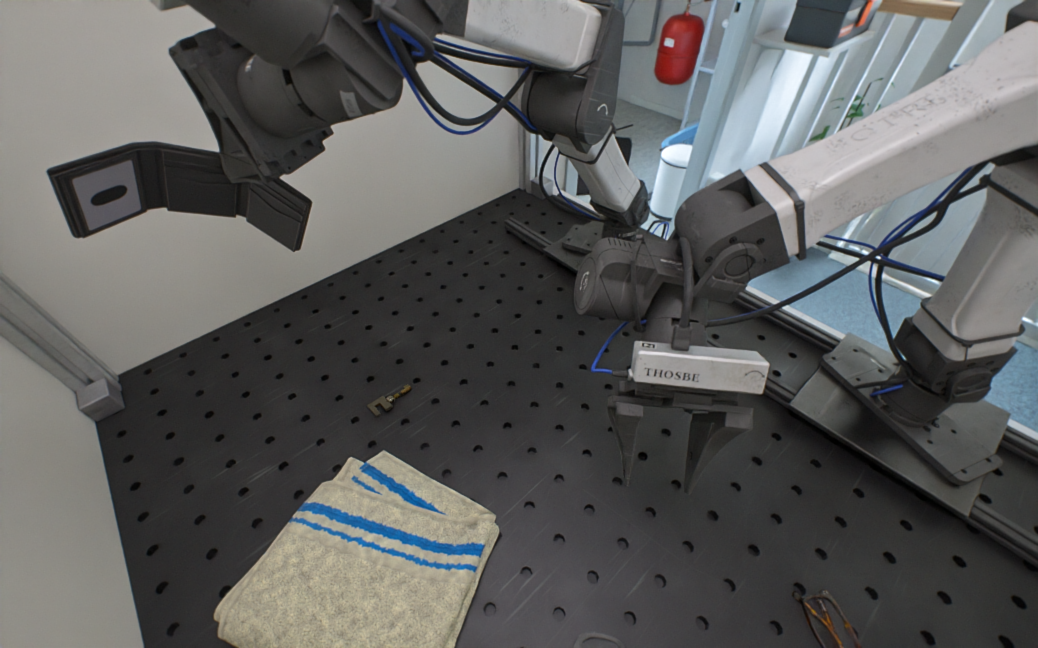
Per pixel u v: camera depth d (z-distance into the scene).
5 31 0.434
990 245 0.372
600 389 0.634
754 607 0.443
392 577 0.445
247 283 0.734
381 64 0.281
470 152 0.894
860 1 1.445
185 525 0.515
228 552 0.493
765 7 1.575
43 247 0.540
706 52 2.982
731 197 0.347
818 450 0.559
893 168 0.298
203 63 0.288
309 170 0.701
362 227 0.822
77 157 0.517
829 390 0.591
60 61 0.468
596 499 0.523
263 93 0.299
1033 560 0.459
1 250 0.517
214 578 0.475
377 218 0.833
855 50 2.346
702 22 2.772
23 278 0.543
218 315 0.731
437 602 0.424
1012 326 0.416
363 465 0.540
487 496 0.529
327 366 0.678
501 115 0.895
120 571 0.470
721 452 0.561
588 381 0.644
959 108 0.276
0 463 0.402
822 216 0.319
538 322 0.731
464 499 0.514
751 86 1.830
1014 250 0.356
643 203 0.707
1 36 0.434
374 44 0.270
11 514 0.378
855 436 0.542
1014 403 1.540
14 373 0.507
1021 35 0.277
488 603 0.455
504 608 0.448
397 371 0.667
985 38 2.021
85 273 0.582
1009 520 0.475
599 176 0.589
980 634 0.423
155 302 0.657
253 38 0.234
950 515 0.499
